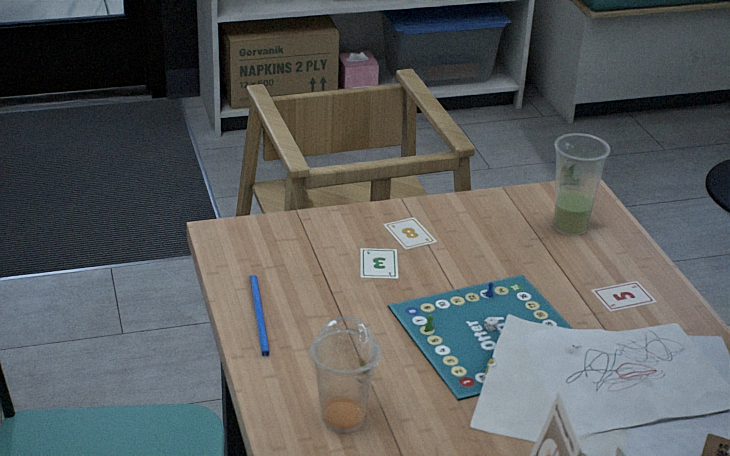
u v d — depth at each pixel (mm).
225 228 2178
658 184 3850
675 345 1928
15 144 3942
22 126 4046
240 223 2193
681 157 4004
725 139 4120
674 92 4211
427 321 1956
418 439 1728
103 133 4023
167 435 2137
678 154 4021
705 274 3431
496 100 4269
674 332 1957
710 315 2000
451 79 4244
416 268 2089
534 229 2206
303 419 1756
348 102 2694
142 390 2938
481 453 1708
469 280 2064
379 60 4358
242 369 1847
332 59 3998
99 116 4123
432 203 2272
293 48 3941
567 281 2070
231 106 3996
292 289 2026
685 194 3802
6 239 3474
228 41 3880
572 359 1856
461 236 2179
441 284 2052
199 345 3092
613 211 2268
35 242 3465
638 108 4269
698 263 3477
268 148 2695
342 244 2145
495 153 3988
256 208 3655
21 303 3218
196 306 3231
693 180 3878
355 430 1740
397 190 2743
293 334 1924
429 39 4381
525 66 4182
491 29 4415
